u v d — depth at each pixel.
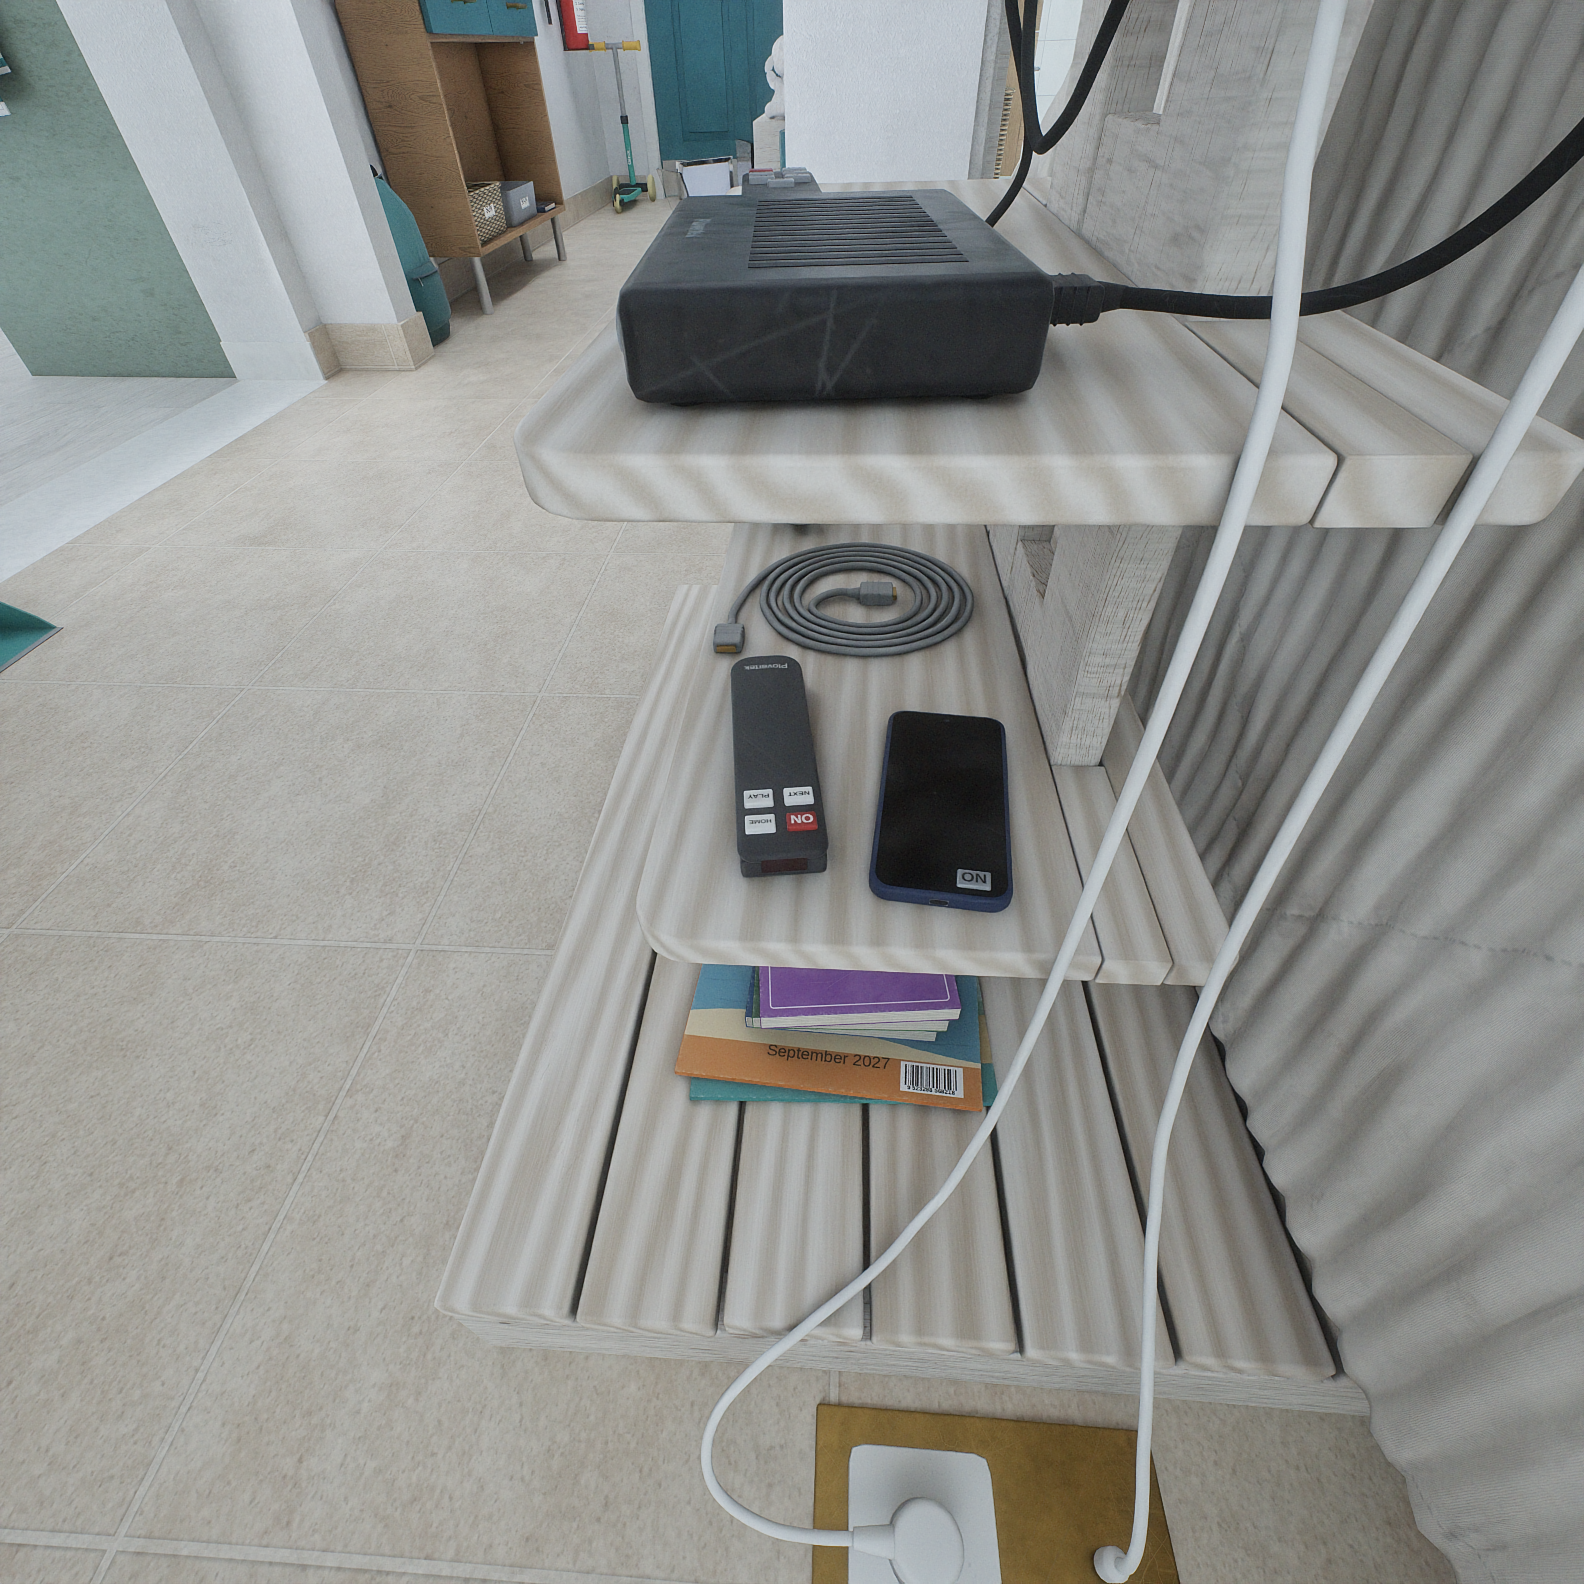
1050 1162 0.490
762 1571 0.434
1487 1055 0.310
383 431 1.786
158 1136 0.617
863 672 0.539
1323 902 0.417
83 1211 0.578
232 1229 0.566
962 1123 0.509
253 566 1.316
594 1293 0.444
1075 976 0.376
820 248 0.245
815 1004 0.514
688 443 0.220
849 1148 0.499
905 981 0.526
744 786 0.426
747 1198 0.478
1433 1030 0.339
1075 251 0.408
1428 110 0.356
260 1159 0.601
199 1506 0.459
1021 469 0.210
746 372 0.226
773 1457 0.468
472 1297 0.444
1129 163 0.381
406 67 2.158
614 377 0.267
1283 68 0.254
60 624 1.189
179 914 0.777
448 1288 0.447
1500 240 0.317
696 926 0.384
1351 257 0.408
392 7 2.079
